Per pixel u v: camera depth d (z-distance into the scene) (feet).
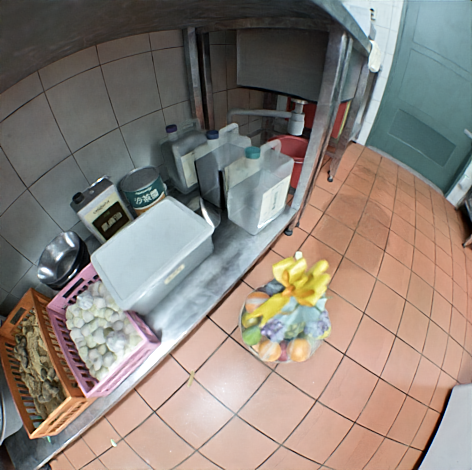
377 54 1.246
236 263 1.947
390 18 1.488
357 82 1.959
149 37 1.252
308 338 1.660
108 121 1.653
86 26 0.399
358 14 1.369
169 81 1.886
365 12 1.241
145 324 1.516
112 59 1.173
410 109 3.352
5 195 1.006
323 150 1.825
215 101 2.666
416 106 3.132
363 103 4.160
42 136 1.112
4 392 0.551
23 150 0.996
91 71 1.102
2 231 1.096
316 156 1.719
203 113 2.657
